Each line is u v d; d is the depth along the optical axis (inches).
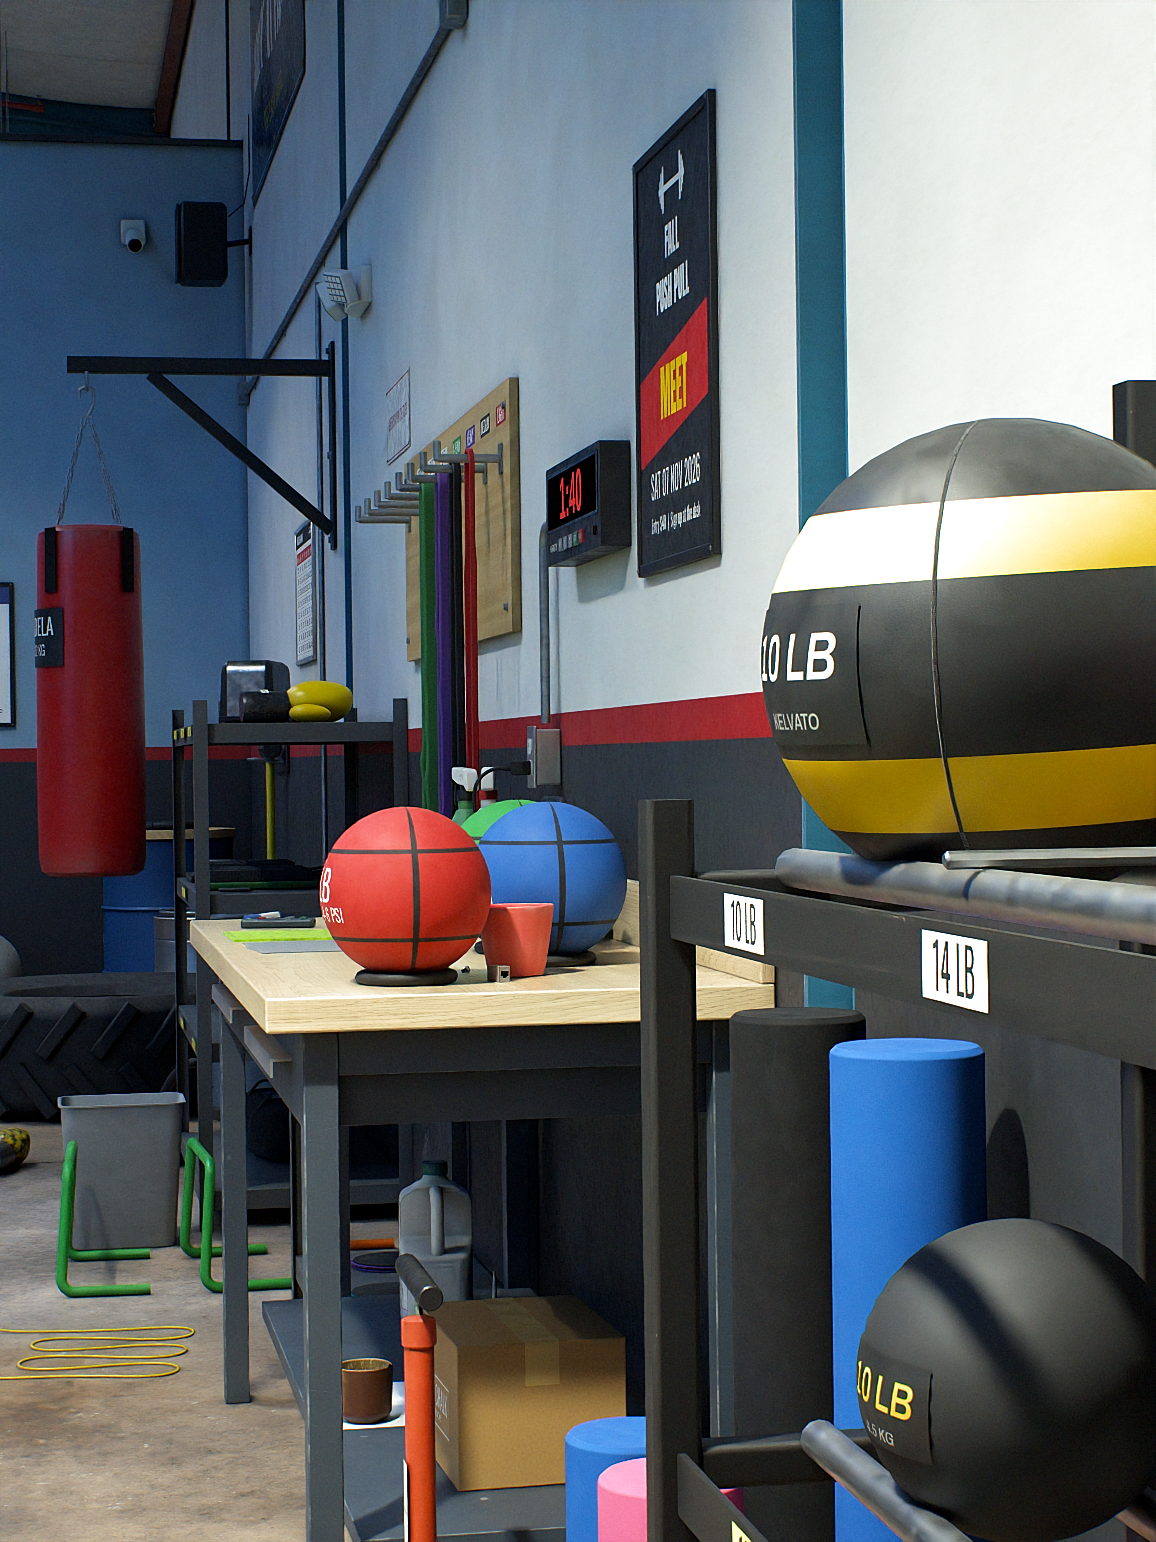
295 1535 168.06
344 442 338.22
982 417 109.13
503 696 223.30
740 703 147.49
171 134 751.38
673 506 160.88
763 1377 117.28
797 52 135.27
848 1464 82.67
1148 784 73.68
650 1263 86.78
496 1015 138.17
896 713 73.17
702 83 154.07
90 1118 267.11
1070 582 72.17
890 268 120.62
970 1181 103.35
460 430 238.88
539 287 204.84
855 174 125.58
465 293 240.22
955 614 72.34
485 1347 149.54
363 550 318.56
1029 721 72.14
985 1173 104.66
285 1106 301.05
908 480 74.94
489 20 225.64
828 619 74.53
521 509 213.78
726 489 149.94
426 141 262.84
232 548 493.91
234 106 513.88
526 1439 150.05
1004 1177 107.76
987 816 73.58
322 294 315.27
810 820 135.45
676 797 162.70
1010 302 105.82
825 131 135.55
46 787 338.11
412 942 140.69
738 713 147.95
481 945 164.90
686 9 157.60
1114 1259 77.64
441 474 232.11
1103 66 96.30
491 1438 149.62
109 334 489.75
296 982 145.67
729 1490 109.38
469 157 236.98
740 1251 118.32
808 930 70.91
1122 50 94.60
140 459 490.81
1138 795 73.78
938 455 75.32
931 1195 102.55
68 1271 257.06
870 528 74.58
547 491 191.31
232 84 518.28
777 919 73.90
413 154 271.98
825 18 135.54
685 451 157.71
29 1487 180.07
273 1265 258.79
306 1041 137.95
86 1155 267.26
